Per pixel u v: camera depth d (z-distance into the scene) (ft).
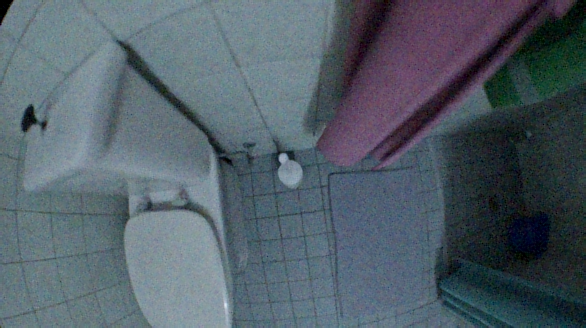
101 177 0.682
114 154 0.579
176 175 1.118
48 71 0.352
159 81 0.942
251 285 2.766
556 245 1.717
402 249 2.803
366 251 2.811
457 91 0.538
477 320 1.570
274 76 1.202
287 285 2.767
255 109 1.608
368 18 0.585
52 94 0.434
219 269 1.398
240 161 3.035
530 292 1.021
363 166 3.010
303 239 2.867
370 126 0.925
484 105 1.780
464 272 2.351
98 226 1.670
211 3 0.567
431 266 2.764
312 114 1.873
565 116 1.409
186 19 0.603
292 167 2.537
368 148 1.164
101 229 1.714
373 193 2.928
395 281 2.730
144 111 0.752
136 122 0.695
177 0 0.489
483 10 0.210
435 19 0.319
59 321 0.560
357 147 1.186
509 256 2.702
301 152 3.047
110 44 0.455
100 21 0.373
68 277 0.954
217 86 1.178
